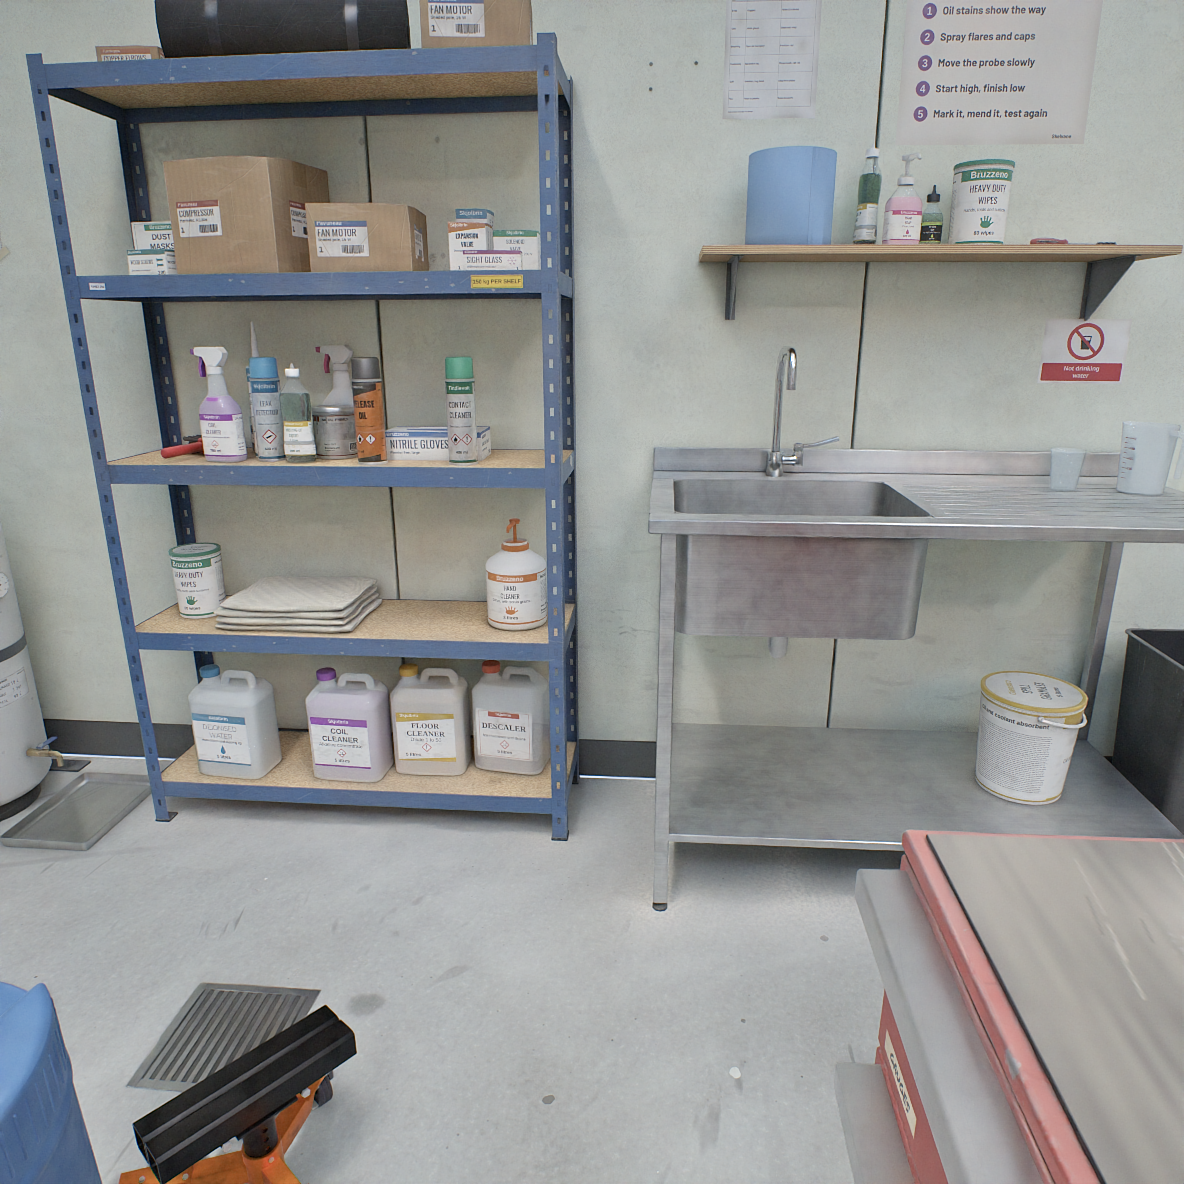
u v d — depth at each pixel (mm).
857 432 2103
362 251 1793
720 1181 1270
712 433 2131
